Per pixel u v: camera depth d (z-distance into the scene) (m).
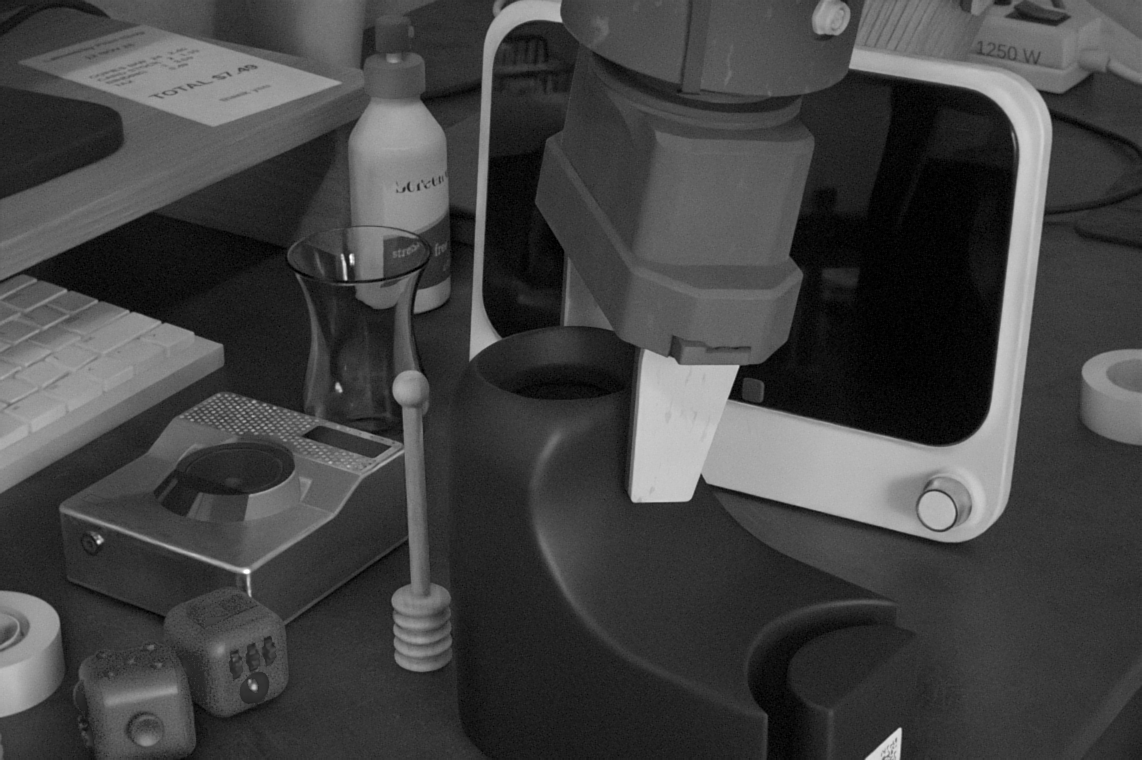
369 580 0.892
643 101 0.694
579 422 0.731
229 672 0.794
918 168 0.871
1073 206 1.216
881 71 0.870
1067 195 1.247
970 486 0.894
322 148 1.150
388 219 1.088
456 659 0.791
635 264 0.697
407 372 0.796
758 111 0.697
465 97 1.398
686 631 0.740
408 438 0.803
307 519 0.866
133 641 0.853
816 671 0.725
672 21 0.668
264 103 1.106
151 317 1.114
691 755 0.726
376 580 0.892
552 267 0.961
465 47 1.487
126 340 1.049
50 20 1.238
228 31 1.450
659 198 0.690
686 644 0.734
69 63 1.167
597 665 0.737
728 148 0.687
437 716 0.808
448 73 1.440
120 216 1.011
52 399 0.996
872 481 0.918
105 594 0.883
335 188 1.155
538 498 0.731
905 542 0.914
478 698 0.778
